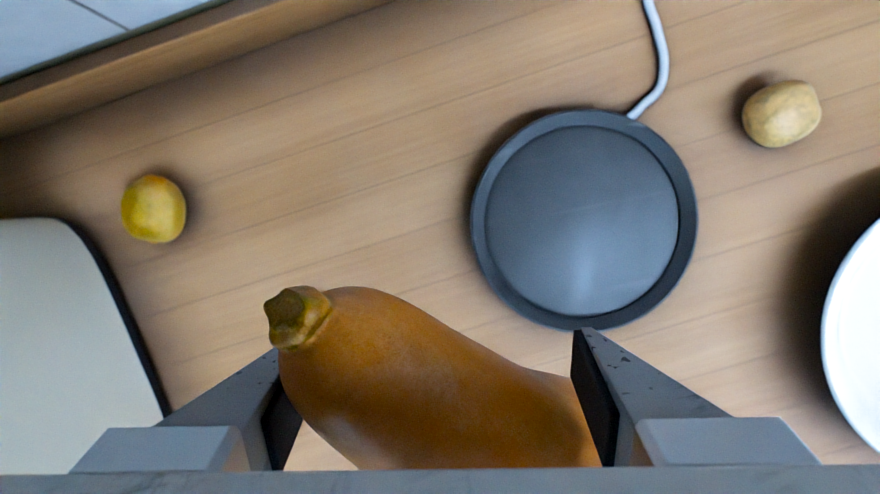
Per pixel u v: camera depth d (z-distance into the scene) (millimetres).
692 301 401
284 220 415
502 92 399
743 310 400
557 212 387
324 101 407
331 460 427
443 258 410
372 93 405
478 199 384
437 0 397
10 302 325
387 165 408
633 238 385
